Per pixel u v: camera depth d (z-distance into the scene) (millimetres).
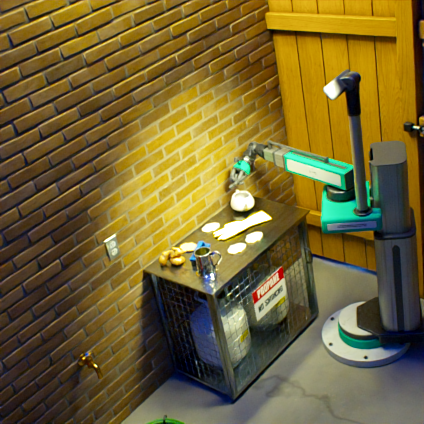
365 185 3335
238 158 4087
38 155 3061
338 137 4131
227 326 3773
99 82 3224
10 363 3184
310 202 4533
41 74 2989
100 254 3448
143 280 3715
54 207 3183
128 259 3598
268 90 4155
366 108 3905
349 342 3918
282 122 4328
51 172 3132
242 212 3992
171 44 3507
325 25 3764
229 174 4054
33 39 2927
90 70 3173
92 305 3484
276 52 4114
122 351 3708
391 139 3901
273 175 4373
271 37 4076
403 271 3595
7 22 2821
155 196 3647
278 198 4464
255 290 3686
